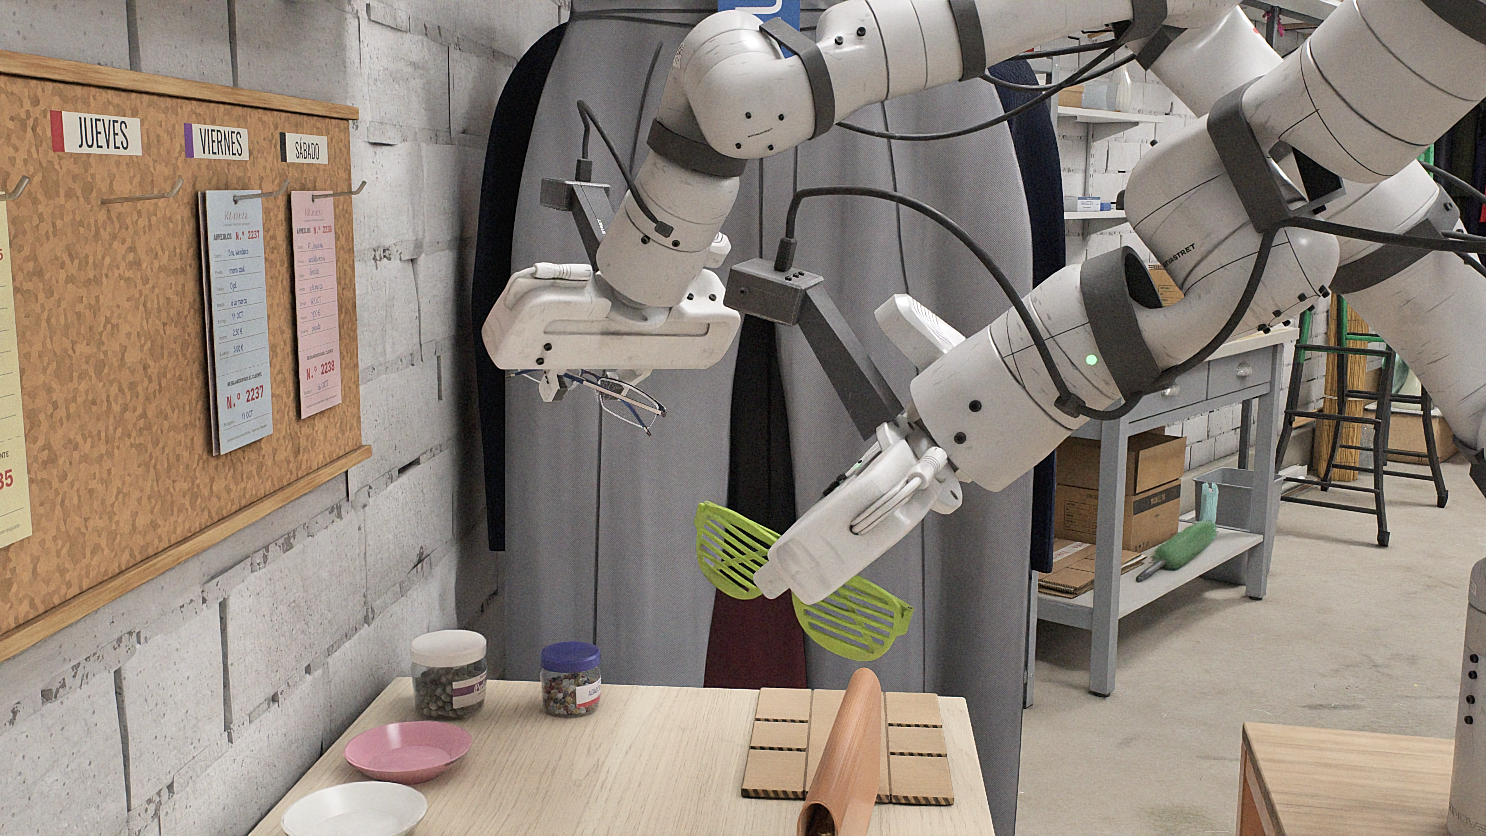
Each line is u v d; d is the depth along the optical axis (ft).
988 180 4.064
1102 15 2.912
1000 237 4.075
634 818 3.070
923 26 2.897
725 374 4.314
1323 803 3.388
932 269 4.190
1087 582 12.122
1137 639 13.129
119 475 2.414
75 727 2.377
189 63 2.739
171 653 2.722
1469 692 3.144
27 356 2.138
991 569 4.231
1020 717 4.356
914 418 2.499
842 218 4.164
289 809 2.970
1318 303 21.063
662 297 3.232
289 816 2.950
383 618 3.954
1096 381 2.181
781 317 2.370
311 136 3.235
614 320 3.300
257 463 2.976
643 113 4.175
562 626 4.397
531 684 3.892
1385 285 3.009
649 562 4.371
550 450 4.321
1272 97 1.953
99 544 2.354
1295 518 17.989
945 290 4.176
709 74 2.872
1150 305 2.324
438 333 4.436
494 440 4.653
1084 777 10.048
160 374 2.551
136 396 2.467
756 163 4.178
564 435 4.306
